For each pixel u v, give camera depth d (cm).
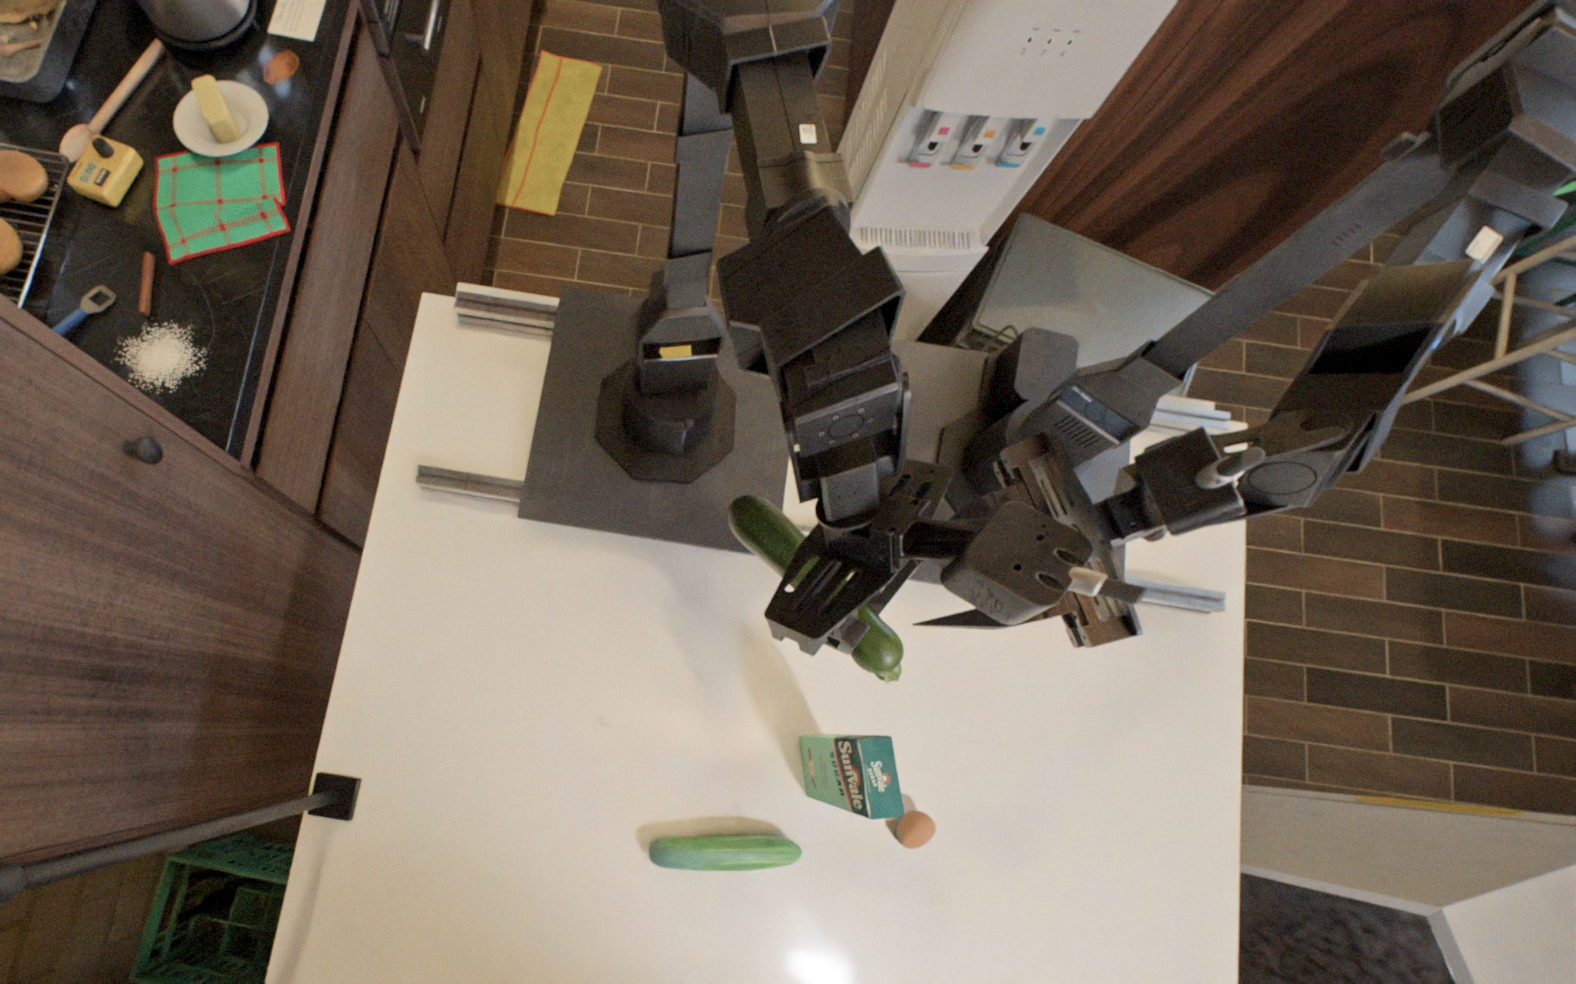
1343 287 185.4
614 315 75.0
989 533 24.5
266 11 82.6
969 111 93.1
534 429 72.7
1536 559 174.8
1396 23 102.6
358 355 102.8
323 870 68.8
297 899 68.3
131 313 76.1
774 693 72.7
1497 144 30.0
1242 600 75.8
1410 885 82.6
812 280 23.7
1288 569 172.5
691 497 72.0
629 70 189.8
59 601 55.0
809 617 30.8
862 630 33.4
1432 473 177.7
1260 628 169.9
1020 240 137.0
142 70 79.9
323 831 69.3
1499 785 165.5
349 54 94.2
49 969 119.2
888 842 70.7
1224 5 103.2
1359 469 29.8
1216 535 76.8
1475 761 166.2
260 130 77.8
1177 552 76.4
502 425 76.6
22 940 112.5
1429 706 168.1
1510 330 184.7
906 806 71.3
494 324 77.6
